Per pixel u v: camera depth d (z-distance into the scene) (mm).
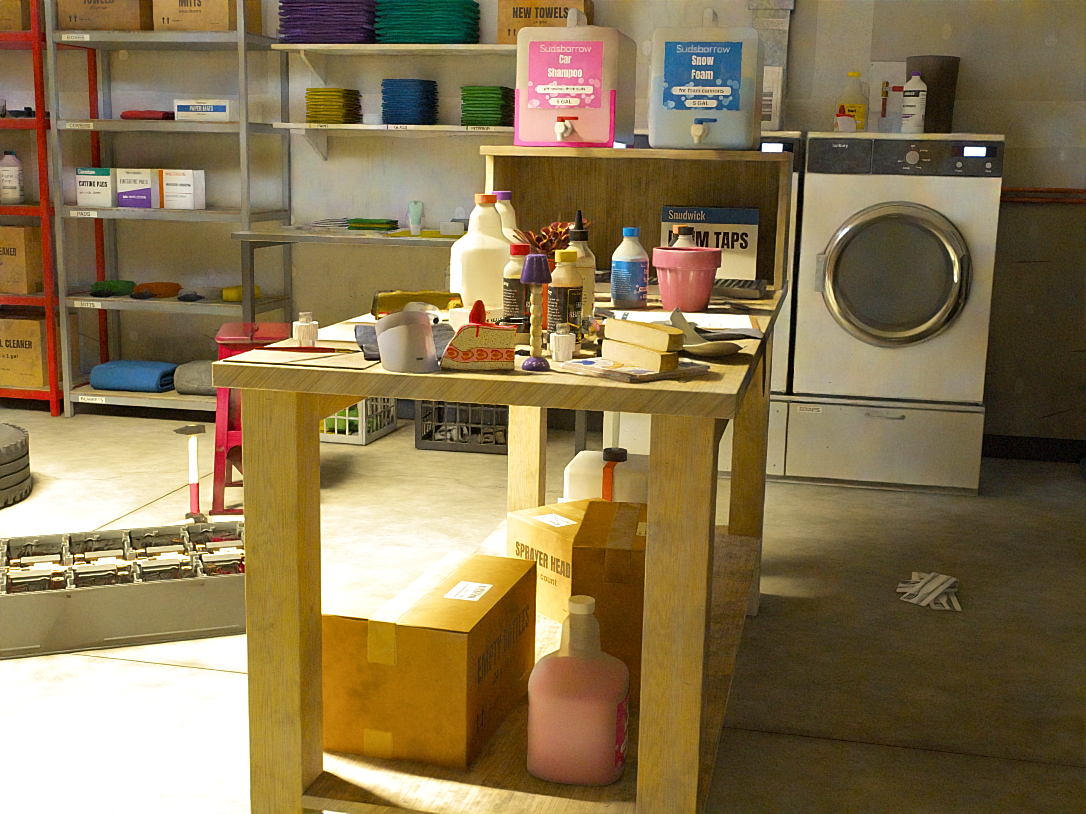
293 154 5963
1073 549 4210
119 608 3190
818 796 2528
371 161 5888
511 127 5417
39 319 6001
